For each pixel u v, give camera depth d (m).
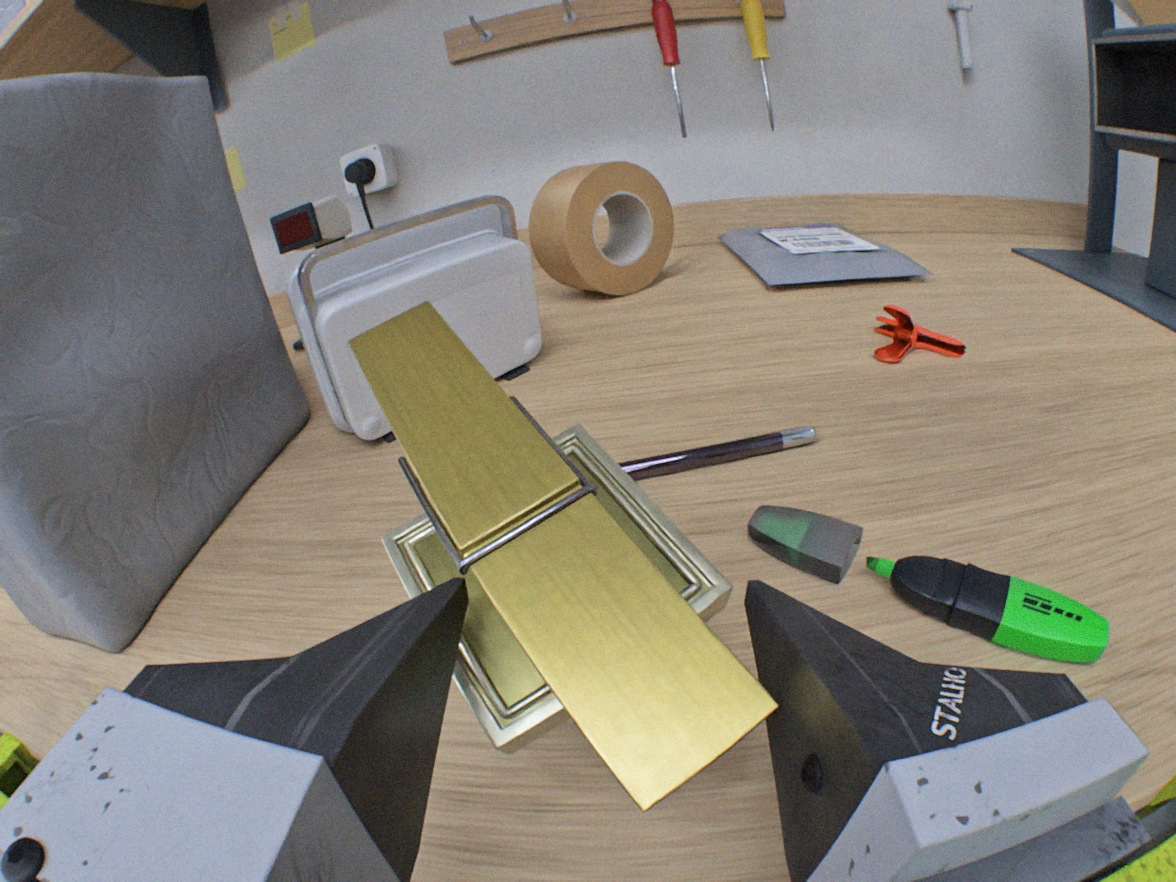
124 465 0.206
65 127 0.145
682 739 0.074
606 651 0.085
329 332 0.275
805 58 0.556
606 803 0.123
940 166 0.608
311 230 0.541
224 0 0.502
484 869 0.108
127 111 0.188
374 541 0.244
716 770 0.126
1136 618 0.114
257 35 0.544
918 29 0.502
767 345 0.362
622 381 0.349
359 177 0.611
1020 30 0.460
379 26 0.555
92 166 0.172
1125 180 0.540
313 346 0.304
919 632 0.147
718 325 0.410
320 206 0.548
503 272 0.343
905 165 0.617
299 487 0.303
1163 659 0.097
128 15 0.376
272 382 0.347
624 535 0.099
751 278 0.514
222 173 0.281
